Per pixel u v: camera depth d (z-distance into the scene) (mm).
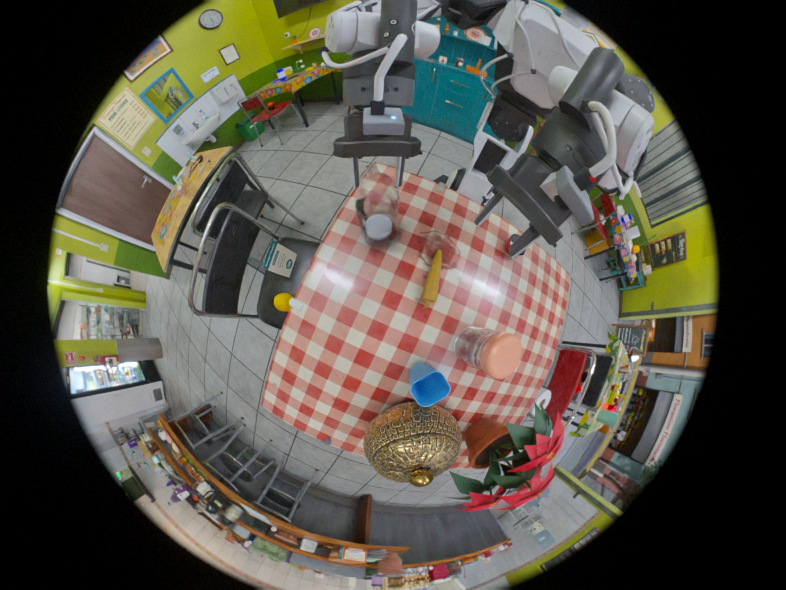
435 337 374
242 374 1026
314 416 339
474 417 338
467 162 1327
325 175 1281
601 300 1124
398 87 103
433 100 1004
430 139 1370
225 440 747
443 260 400
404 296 387
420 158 1316
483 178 485
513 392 345
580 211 59
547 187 100
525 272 398
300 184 1271
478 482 140
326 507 551
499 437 228
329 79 1119
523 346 367
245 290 1134
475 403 345
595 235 1032
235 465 406
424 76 737
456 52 428
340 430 334
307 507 465
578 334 1069
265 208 1240
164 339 999
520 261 402
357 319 379
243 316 557
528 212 139
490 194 502
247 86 675
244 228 468
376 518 520
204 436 426
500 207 1253
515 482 85
